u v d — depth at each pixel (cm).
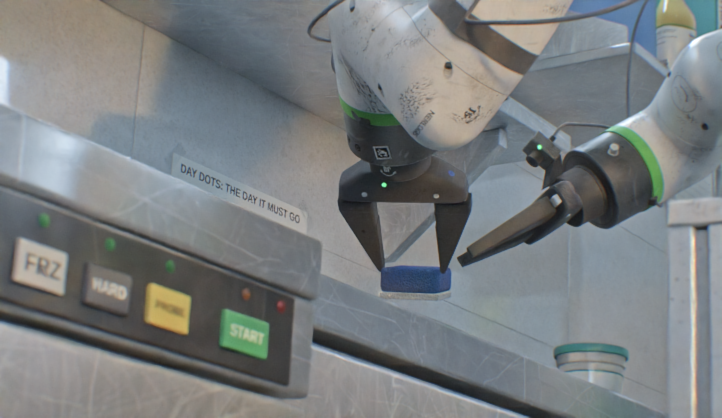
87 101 197.8
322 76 222.3
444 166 162.7
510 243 180.7
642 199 181.7
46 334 82.9
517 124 236.6
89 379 85.0
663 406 329.4
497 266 278.7
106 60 201.6
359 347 116.0
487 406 129.2
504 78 138.1
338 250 239.0
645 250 331.5
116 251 87.3
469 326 268.2
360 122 154.2
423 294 169.7
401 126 154.0
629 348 319.2
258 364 96.5
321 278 111.5
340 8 148.8
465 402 126.4
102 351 86.2
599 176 180.4
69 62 196.0
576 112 290.6
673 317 91.2
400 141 155.1
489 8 135.5
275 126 229.7
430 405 122.0
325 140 239.7
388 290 170.6
